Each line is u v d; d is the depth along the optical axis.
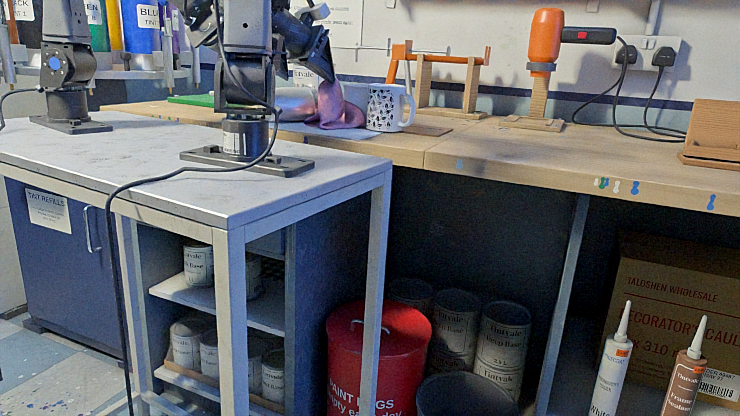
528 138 1.084
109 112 1.099
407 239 1.685
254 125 0.663
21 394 1.497
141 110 1.174
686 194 0.733
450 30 1.485
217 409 1.452
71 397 1.497
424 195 1.615
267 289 1.437
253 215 0.521
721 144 0.882
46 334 1.801
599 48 1.335
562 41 1.202
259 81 0.657
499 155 0.879
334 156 0.783
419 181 1.609
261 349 1.404
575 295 1.495
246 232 0.519
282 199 0.559
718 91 1.251
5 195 1.797
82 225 1.511
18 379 1.561
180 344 1.447
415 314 1.359
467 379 1.343
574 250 0.900
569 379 1.204
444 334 1.526
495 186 1.509
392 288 1.605
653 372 1.182
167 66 1.486
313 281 1.233
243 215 0.508
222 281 0.516
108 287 1.539
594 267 1.450
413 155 0.897
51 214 1.562
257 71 0.655
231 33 0.649
